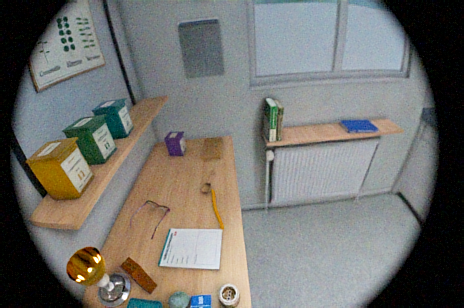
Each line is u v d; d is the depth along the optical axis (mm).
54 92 526
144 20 967
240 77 1156
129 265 473
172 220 764
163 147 1280
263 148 1447
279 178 1500
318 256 1360
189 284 547
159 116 1284
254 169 1558
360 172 1495
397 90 1201
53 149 397
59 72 535
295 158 1391
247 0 959
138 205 850
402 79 1144
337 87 1197
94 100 728
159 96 1208
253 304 1139
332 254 1354
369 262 1240
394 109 1282
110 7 841
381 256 1253
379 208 1630
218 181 938
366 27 1036
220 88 1191
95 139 521
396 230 1404
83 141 512
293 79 1202
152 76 1138
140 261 620
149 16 958
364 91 1210
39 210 404
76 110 625
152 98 1125
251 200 1762
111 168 536
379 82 1174
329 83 1170
